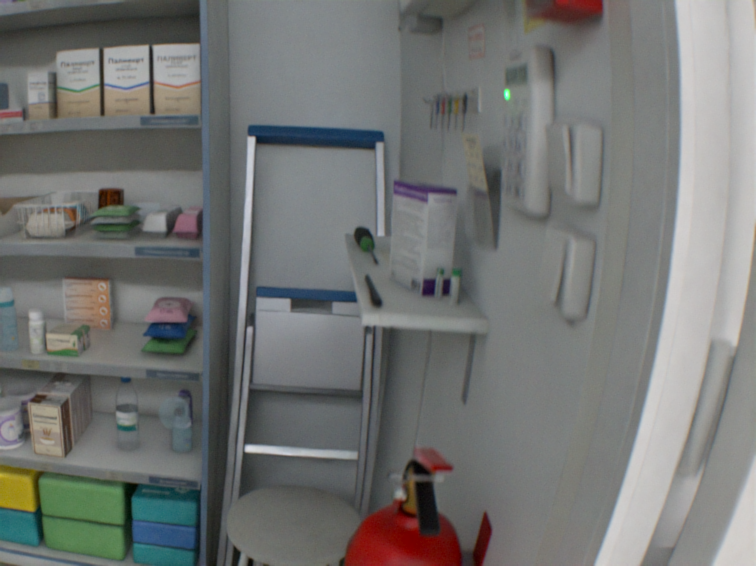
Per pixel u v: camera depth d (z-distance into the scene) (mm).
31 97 1501
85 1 1362
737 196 357
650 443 344
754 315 285
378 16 1538
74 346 1692
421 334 1278
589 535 383
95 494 1816
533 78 493
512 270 662
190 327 1913
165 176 1811
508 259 678
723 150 273
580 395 449
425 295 864
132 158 1815
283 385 1759
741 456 290
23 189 1919
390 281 942
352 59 1597
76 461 1791
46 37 1750
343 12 1558
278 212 1784
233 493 1782
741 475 287
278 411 1974
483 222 767
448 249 848
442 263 853
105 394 2075
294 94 1667
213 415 1709
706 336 312
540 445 536
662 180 298
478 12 733
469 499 778
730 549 297
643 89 308
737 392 303
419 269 862
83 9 1496
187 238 1579
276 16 1605
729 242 371
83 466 1765
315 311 1849
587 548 382
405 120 1529
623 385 358
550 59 480
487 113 746
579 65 425
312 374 1735
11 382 2145
